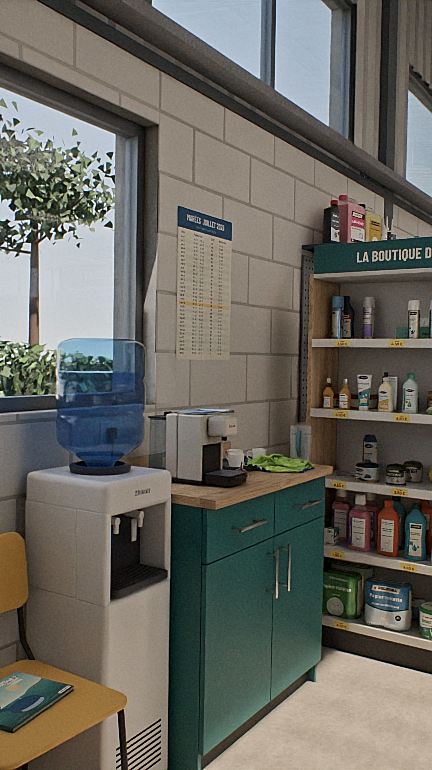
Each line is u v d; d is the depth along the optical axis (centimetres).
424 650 302.0
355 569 335.6
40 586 208.6
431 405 313.9
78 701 178.4
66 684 185.0
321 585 287.8
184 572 220.2
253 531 239.1
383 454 340.1
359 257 312.0
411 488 304.7
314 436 331.5
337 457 353.3
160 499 213.7
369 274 309.5
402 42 498.6
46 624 207.6
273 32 347.9
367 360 343.4
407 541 309.6
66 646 203.3
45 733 162.9
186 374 284.9
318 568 284.7
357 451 347.4
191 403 288.5
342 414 317.9
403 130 506.6
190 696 220.2
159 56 262.0
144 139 268.1
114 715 199.3
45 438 222.3
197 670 218.4
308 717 261.8
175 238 275.4
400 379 334.6
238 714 235.3
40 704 174.1
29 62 211.1
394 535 312.1
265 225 334.3
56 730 164.3
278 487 246.7
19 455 213.7
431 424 327.0
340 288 350.1
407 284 331.5
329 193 393.4
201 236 289.7
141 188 267.7
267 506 246.8
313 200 376.5
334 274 318.5
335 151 386.7
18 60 208.8
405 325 332.6
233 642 230.8
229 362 311.9
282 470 267.3
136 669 206.9
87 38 231.1
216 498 215.6
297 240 362.6
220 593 223.0
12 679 187.2
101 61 237.1
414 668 304.6
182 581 220.7
